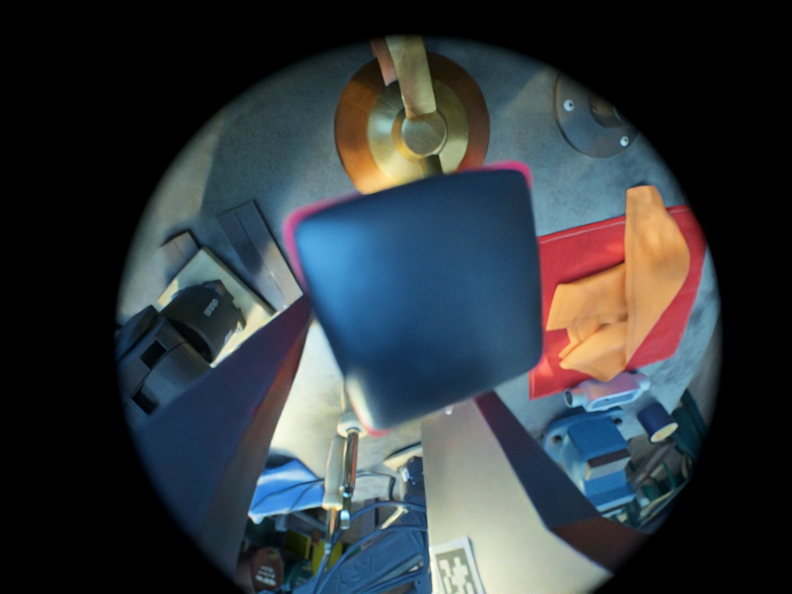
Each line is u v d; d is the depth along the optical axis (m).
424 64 0.070
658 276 0.255
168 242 0.203
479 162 0.138
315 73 0.150
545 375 0.362
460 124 0.104
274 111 0.162
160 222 0.195
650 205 0.217
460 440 0.059
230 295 0.232
